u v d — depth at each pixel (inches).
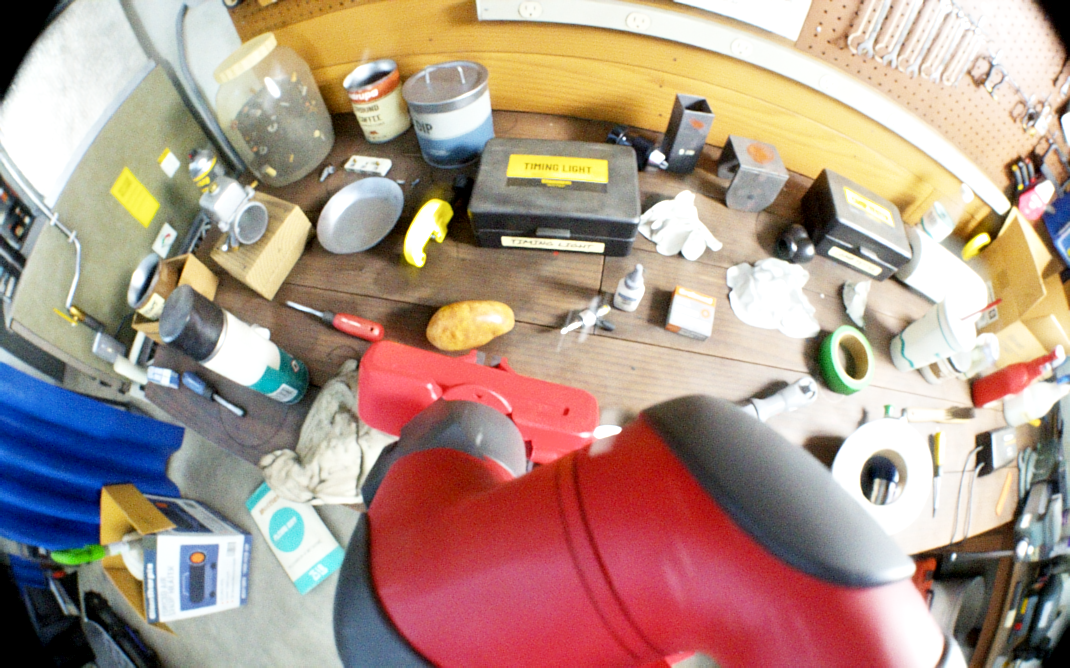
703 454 3.61
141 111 16.65
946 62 9.49
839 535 2.43
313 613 42.60
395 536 5.06
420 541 4.67
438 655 3.55
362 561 4.66
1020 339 14.27
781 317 19.72
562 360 19.23
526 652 3.36
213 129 28.48
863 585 2.01
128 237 20.60
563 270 21.05
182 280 17.08
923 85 12.34
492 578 3.76
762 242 22.10
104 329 18.18
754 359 19.26
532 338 19.63
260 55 14.87
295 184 24.14
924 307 20.79
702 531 3.11
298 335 19.62
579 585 3.38
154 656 28.06
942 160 15.58
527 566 3.68
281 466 15.33
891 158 19.27
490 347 19.45
